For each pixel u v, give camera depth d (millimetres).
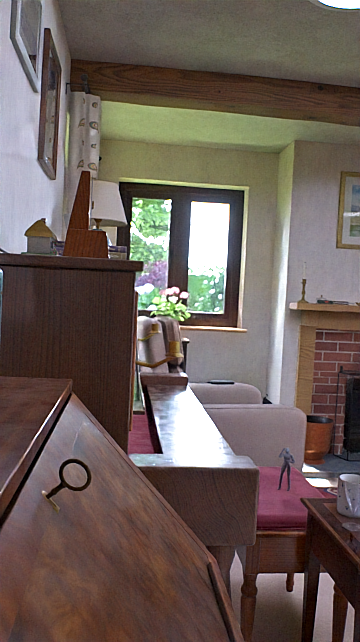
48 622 309
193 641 494
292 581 2191
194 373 4401
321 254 4049
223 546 1169
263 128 3757
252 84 2879
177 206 4469
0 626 267
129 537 553
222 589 699
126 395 1124
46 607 318
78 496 508
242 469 1162
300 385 4033
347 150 4029
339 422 4110
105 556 459
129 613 416
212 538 1159
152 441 1650
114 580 438
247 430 2771
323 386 4082
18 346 1095
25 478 441
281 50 2567
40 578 337
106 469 668
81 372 1111
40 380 802
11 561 321
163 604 497
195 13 2269
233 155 4342
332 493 3367
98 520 509
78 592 368
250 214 4381
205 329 4356
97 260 1091
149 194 4456
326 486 3514
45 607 318
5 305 1088
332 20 2263
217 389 3435
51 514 424
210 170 4329
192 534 831
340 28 2325
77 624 335
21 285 1090
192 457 1222
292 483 1956
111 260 1095
